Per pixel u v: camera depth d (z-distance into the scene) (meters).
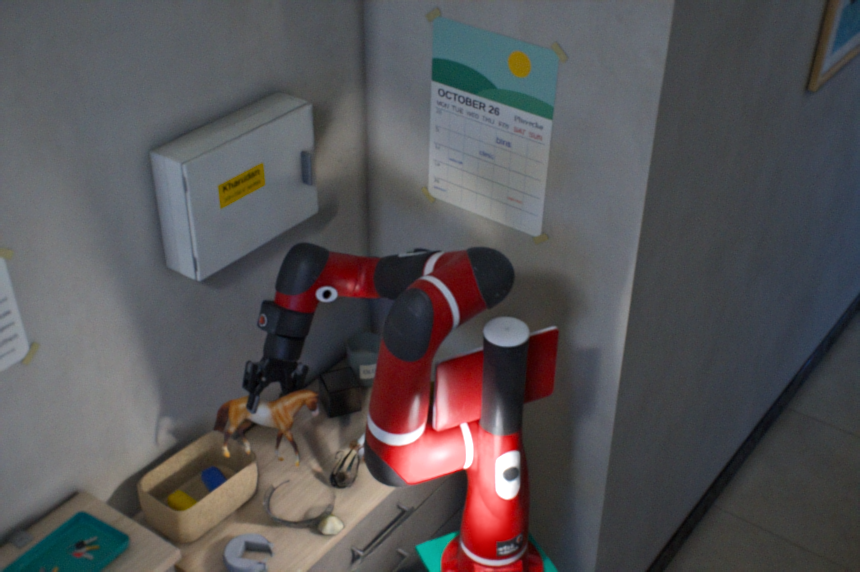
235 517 2.335
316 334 2.670
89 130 1.907
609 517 2.724
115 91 1.924
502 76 2.253
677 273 2.508
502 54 2.229
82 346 2.065
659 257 2.373
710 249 2.644
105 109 1.919
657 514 3.080
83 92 1.871
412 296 1.798
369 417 2.005
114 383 2.167
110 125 1.939
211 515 2.276
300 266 2.118
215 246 2.125
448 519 2.768
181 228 2.079
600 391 2.486
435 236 2.574
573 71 2.150
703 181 2.431
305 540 2.284
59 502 2.163
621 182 2.198
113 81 1.913
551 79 2.186
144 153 2.023
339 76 2.403
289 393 2.230
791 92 2.722
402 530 2.569
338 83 2.408
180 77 2.032
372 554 2.486
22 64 1.762
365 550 2.452
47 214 1.897
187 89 2.055
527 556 2.276
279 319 2.126
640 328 2.433
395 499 2.486
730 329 3.041
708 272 2.696
